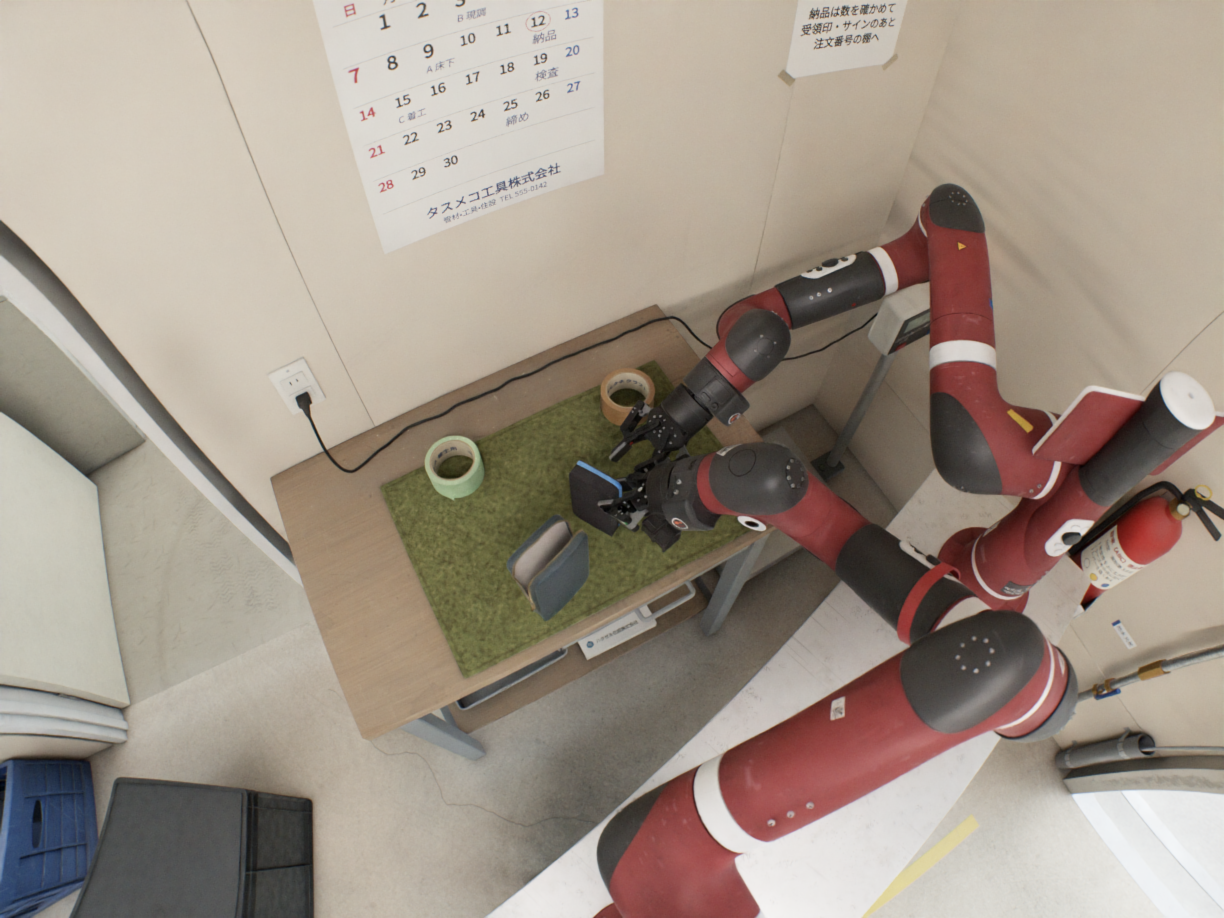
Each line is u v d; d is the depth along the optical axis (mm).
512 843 1656
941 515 1211
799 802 528
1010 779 1718
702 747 999
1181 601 1194
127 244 703
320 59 676
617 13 836
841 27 1037
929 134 1381
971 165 1315
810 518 855
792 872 890
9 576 1463
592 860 903
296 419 1147
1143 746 1407
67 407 1927
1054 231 1190
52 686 1457
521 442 1264
